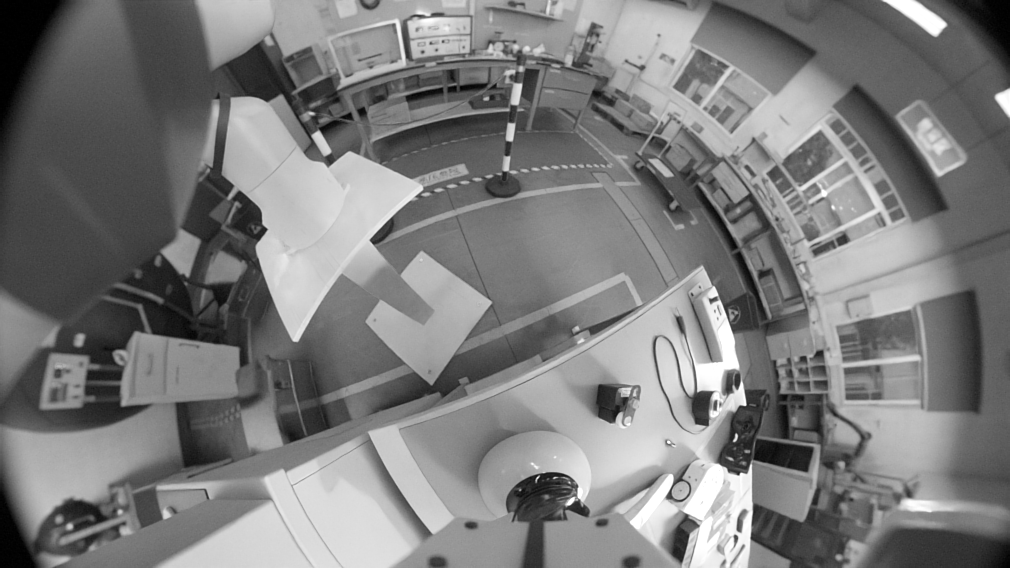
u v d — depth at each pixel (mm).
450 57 737
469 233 1157
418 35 495
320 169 170
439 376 910
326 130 1403
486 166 1356
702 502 152
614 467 211
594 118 2129
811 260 873
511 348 1007
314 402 664
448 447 194
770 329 1537
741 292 1595
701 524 140
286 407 456
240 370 348
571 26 782
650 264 1330
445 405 228
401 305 656
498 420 215
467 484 181
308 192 161
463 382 918
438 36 560
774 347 1392
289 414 456
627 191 1563
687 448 230
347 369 812
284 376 517
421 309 832
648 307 297
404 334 924
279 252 195
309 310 188
